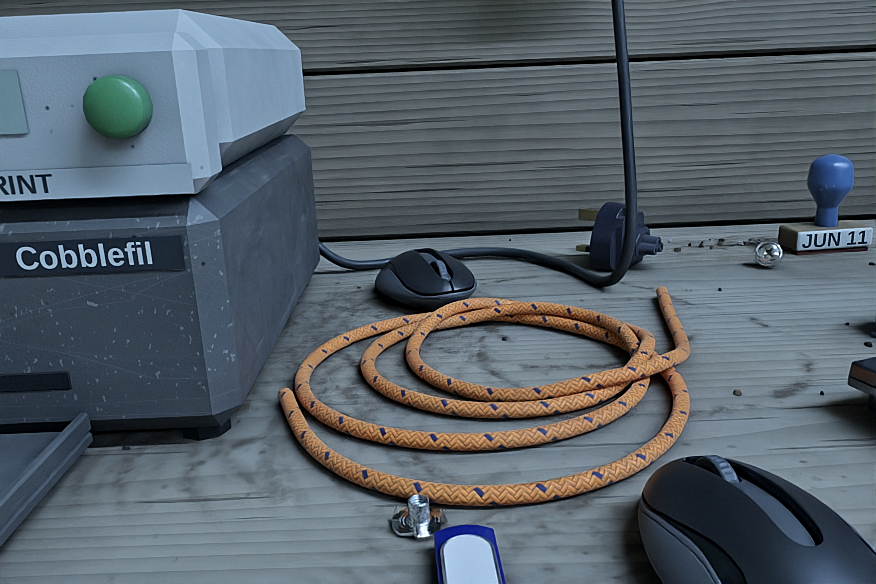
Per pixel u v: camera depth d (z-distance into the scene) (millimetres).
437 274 480
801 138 663
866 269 536
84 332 309
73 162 289
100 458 322
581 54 641
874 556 207
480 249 599
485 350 420
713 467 240
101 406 318
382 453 316
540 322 447
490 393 351
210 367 315
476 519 269
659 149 665
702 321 450
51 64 279
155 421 324
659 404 349
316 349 410
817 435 315
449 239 673
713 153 666
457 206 678
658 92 651
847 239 575
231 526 271
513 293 516
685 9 632
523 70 645
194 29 317
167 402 318
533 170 669
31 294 304
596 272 556
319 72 665
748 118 658
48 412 319
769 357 395
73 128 286
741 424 327
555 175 670
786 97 653
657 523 230
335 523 270
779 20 635
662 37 638
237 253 331
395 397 356
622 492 281
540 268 572
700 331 434
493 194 675
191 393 317
